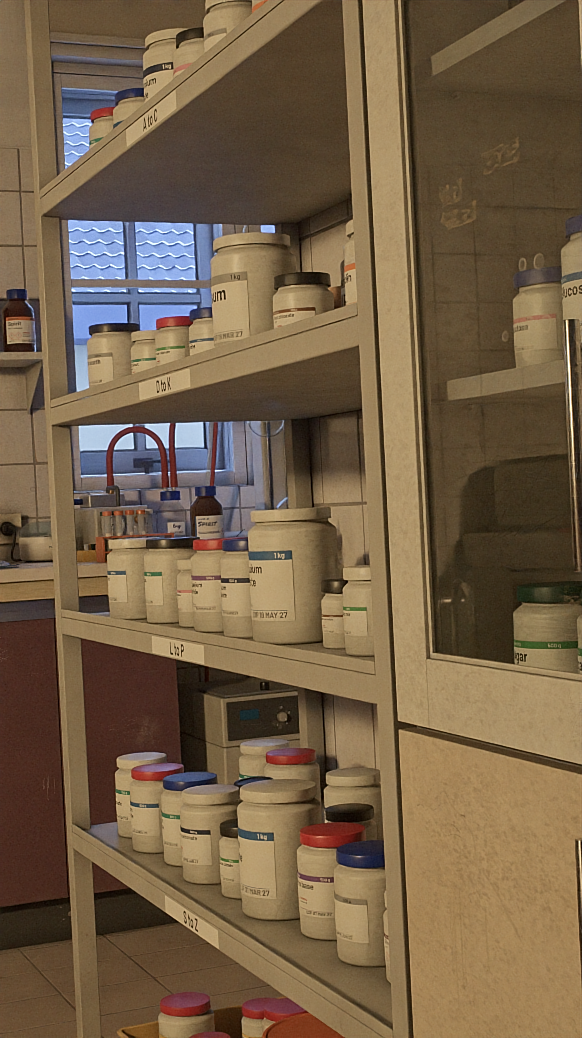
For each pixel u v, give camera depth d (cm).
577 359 104.1
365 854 168.9
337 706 260.5
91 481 446.1
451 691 130.5
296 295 177.1
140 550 232.9
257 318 185.8
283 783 194.5
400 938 141.6
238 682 418.7
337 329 147.7
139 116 199.1
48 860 369.9
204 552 202.4
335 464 256.4
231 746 385.8
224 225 462.8
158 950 363.9
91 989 249.0
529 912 120.7
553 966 117.9
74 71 445.4
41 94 247.4
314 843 179.7
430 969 136.4
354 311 144.1
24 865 367.7
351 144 142.7
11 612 366.7
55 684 371.0
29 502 431.9
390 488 138.9
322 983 163.4
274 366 162.4
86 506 421.7
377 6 136.6
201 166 216.9
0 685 365.9
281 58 166.2
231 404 217.8
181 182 226.9
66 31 435.6
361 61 140.4
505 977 124.5
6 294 418.2
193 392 191.6
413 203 133.9
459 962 131.5
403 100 133.9
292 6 153.5
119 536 381.5
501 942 124.9
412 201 133.8
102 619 226.1
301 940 179.8
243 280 185.8
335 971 167.3
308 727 264.2
